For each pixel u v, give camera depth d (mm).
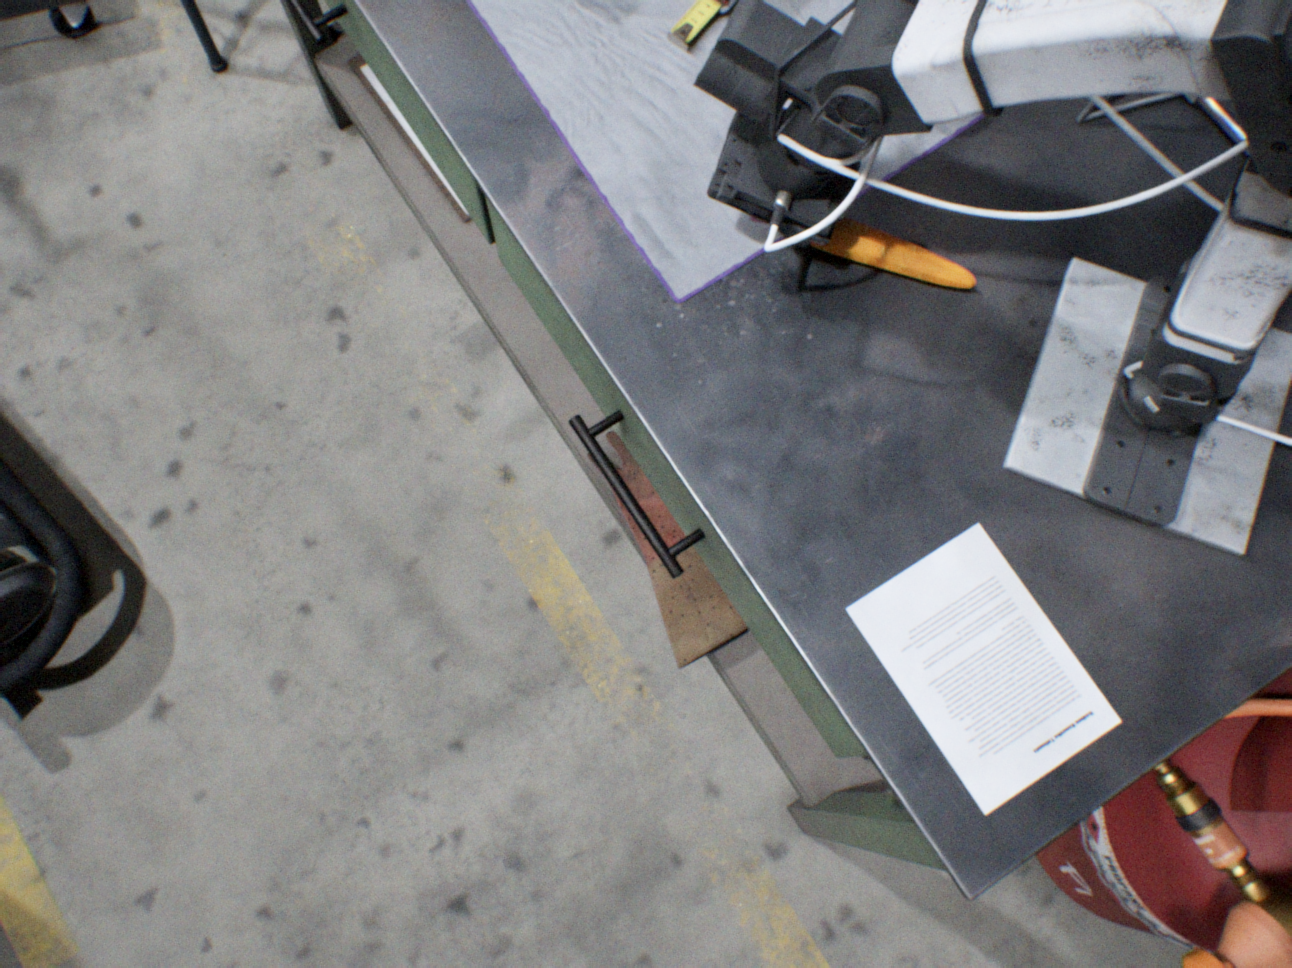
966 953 1645
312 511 1806
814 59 731
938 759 857
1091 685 871
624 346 939
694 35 998
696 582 1525
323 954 1642
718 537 909
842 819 1284
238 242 1922
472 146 985
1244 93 538
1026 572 893
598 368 1009
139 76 2001
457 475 1821
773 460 915
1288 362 927
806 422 923
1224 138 989
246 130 1975
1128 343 926
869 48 671
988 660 875
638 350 939
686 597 1519
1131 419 899
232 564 1784
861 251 936
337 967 1637
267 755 1711
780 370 934
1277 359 927
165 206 1938
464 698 1733
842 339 941
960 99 659
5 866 1671
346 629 1759
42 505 1647
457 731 1721
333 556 1788
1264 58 515
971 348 940
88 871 1669
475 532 1798
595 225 967
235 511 1805
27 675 1596
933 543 899
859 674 873
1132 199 743
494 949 1644
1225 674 874
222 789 1699
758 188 847
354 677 1741
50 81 1998
